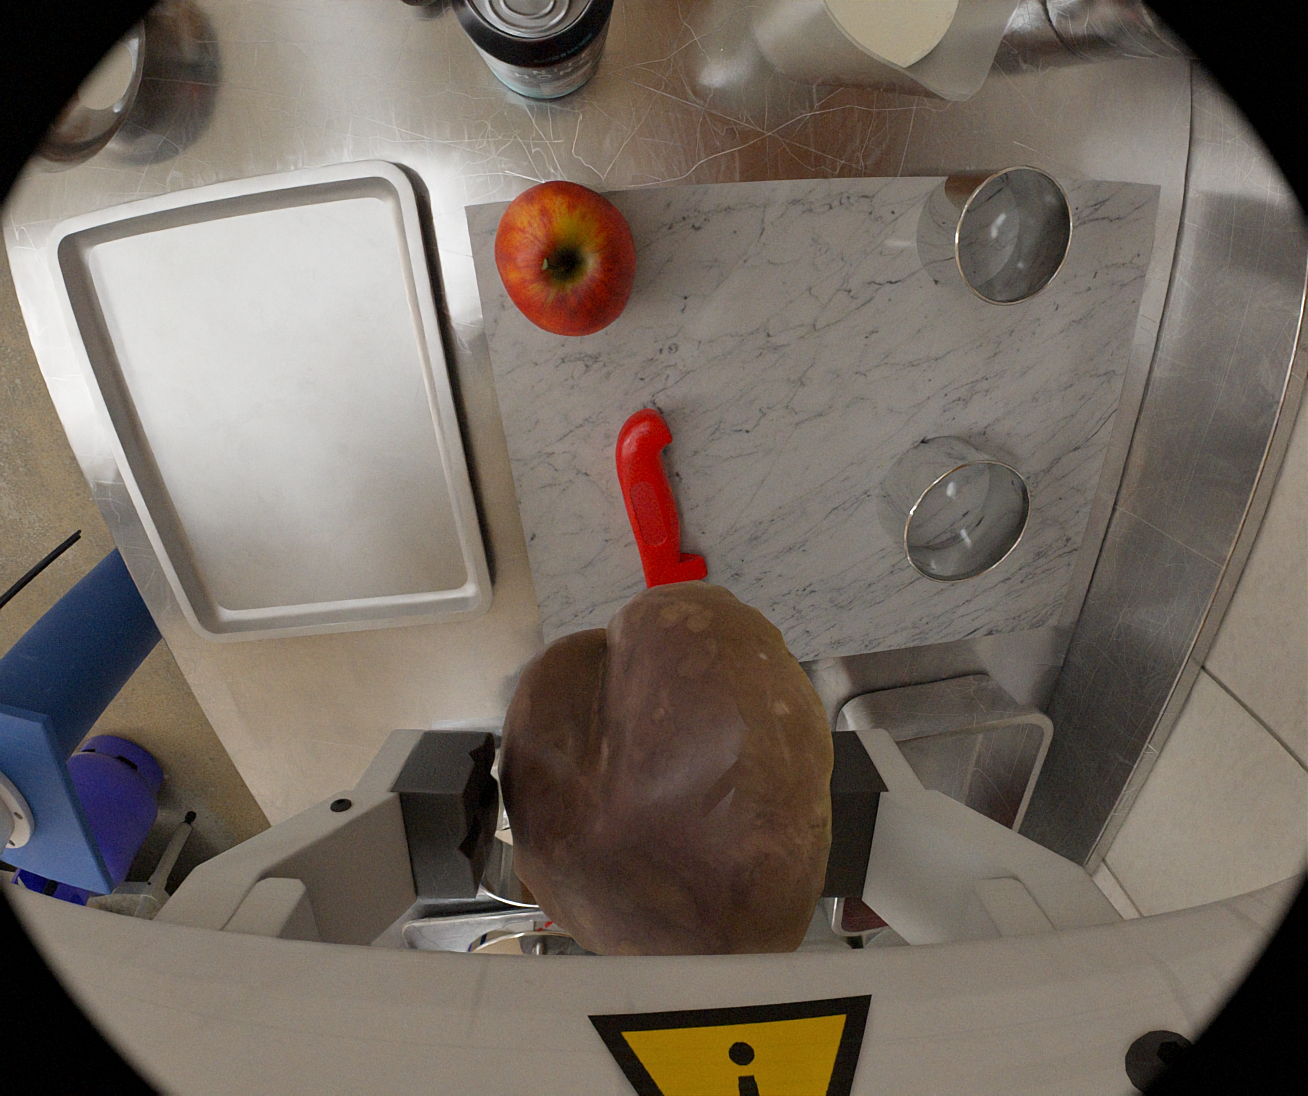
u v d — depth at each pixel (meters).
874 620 0.458
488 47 0.199
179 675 1.489
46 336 0.302
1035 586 0.460
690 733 0.073
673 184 0.308
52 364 0.310
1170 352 0.365
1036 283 0.311
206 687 0.428
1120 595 0.436
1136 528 0.414
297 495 0.364
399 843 0.079
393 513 0.377
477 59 0.272
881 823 0.079
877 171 0.313
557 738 0.088
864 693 0.495
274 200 0.286
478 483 0.375
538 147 0.294
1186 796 0.405
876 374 0.367
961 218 0.286
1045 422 0.394
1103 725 0.463
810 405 0.372
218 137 0.272
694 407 0.365
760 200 0.315
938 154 0.311
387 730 0.463
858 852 0.082
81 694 0.522
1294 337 0.275
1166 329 0.365
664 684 0.078
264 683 0.431
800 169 0.310
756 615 0.081
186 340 0.314
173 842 1.622
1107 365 0.378
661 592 0.087
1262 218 0.278
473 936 0.574
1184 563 0.375
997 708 0.456
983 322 0.357
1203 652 0.377
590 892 0.078
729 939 0.069
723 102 0.292
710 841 0.070
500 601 0.418
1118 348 0.373
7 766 0.408
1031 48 0.287
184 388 0.326
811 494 0.402
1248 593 0.348
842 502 0.407
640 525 0.377
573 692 0.092
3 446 1.158
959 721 0.438
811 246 0.328
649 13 0.269
